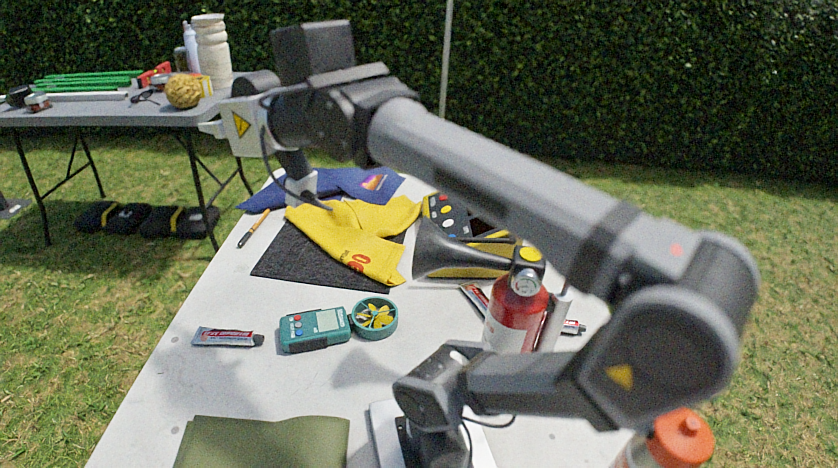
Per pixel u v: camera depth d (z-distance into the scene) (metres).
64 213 2.124
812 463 1.147
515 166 0.259
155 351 0.594
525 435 0.526
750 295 0.195
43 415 1.159
